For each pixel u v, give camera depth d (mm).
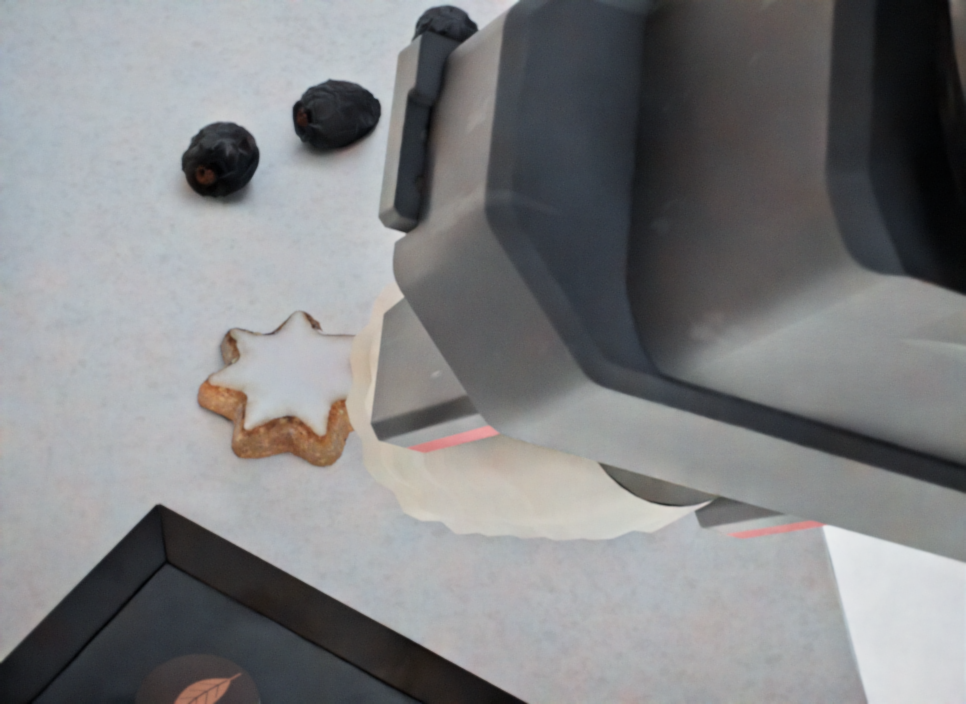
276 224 814
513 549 722
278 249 806
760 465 285
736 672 695
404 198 280
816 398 270
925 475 284
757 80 255
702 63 266
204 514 726
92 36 878
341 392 749
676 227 262
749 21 259
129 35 879
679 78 270
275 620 696
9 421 747
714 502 364
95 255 800
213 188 815
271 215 817
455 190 272
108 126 844
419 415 333
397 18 894
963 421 272
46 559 711
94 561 711
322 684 681
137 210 816
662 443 281
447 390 326
